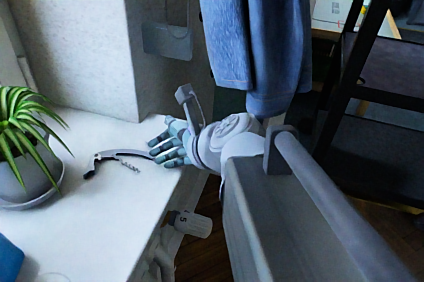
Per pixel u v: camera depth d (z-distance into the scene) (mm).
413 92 1133
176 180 554
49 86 681
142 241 462
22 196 483
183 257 1318
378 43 1449
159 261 635
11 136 406
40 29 587
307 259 162
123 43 552
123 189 532
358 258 122
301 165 183
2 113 455
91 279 417
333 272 154
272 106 587
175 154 567
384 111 2215
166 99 797
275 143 228
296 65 564
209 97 1283
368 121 1786
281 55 561
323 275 152
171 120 525
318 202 157
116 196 521
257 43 515
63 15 552
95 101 669
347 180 1425
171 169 573
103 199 515
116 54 573
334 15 2139
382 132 1717
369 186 1405
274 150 233
